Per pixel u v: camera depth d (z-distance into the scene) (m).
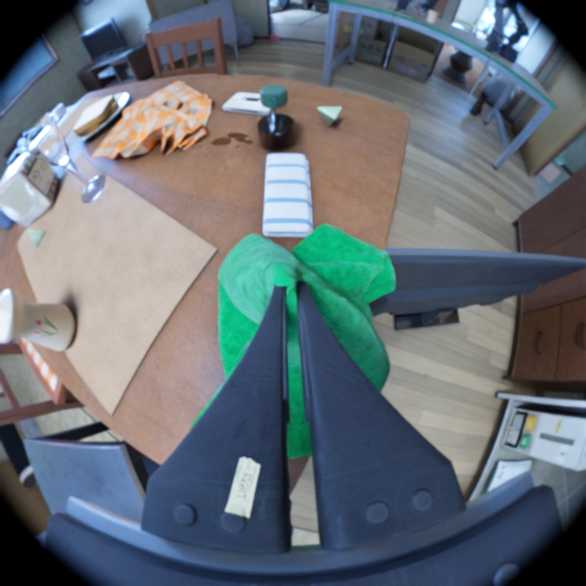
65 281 0.271
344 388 0.054
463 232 1.095
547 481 0.461
